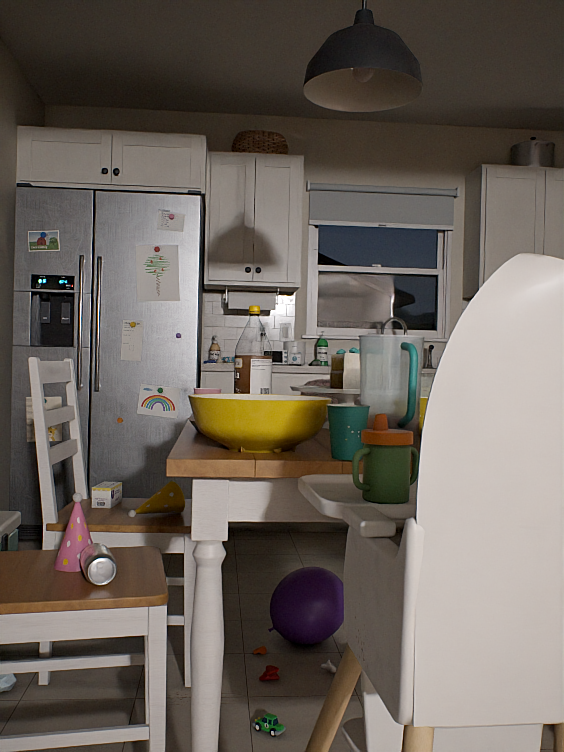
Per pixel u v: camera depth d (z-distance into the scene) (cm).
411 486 120.8
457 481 72.3
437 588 73.4
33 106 415.6
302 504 133.2
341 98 211.5
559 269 69.9
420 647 73.8
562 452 72.0
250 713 192.8
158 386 369.3
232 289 448.4
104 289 366.7
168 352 369.6
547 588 74.0
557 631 74.8
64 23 336.1
